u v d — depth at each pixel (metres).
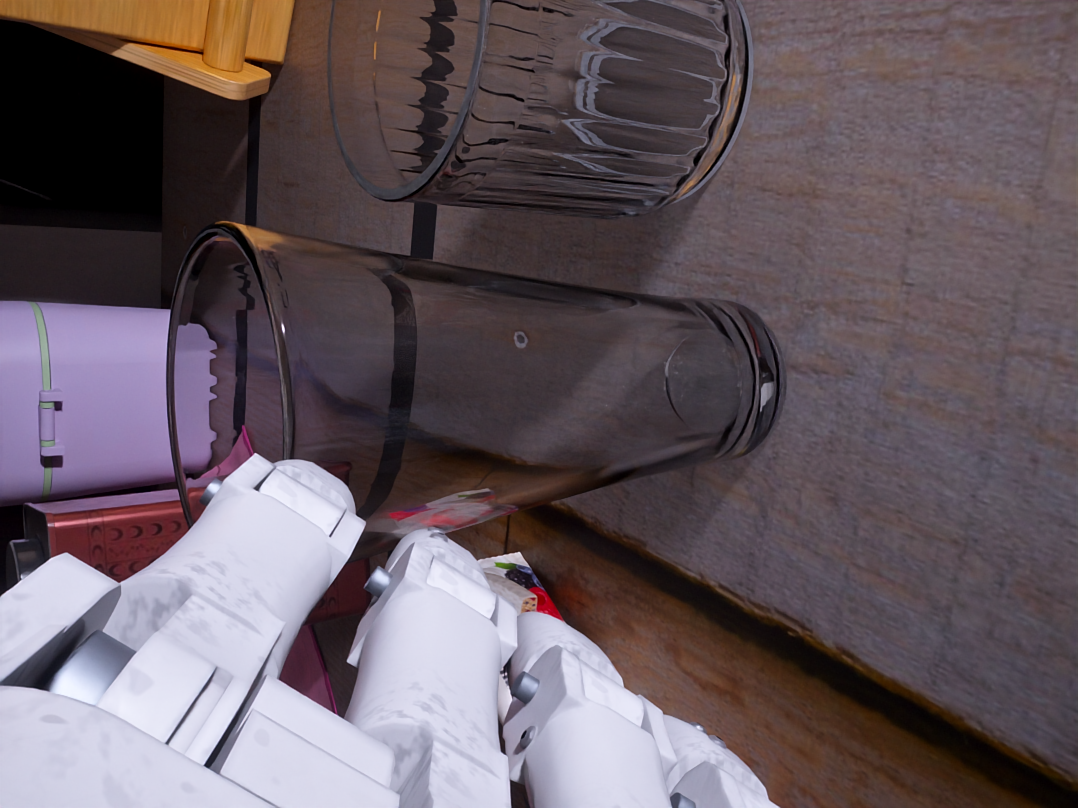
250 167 0.548
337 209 0.457
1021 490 0.197
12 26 1.030
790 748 0.250
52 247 0.706
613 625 0.307
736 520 0.262
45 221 0.770
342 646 0.481
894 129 0.216
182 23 0.459
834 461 0.234
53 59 1.062
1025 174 0.192
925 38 0.208
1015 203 0.194
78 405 0.566
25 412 0.547
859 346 0.227
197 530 0.078
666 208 0.277
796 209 0.239
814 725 0.244
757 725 0.259
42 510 0.378
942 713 0.214
